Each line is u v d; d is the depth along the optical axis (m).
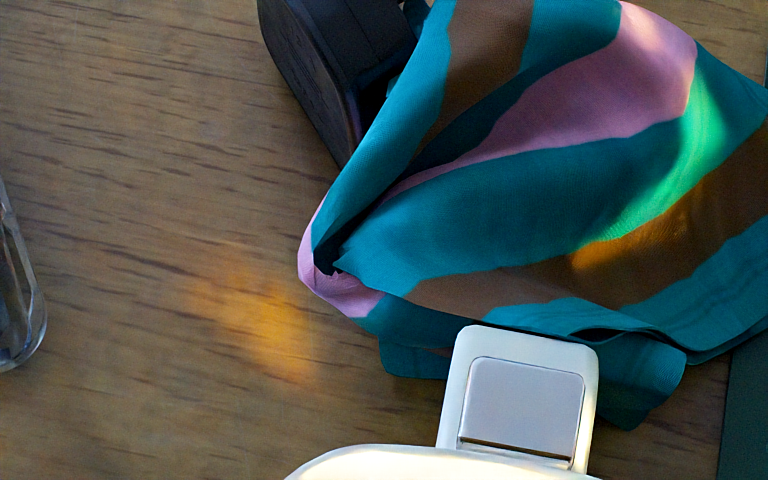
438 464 0.279
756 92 0.405
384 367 0.386
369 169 0.348
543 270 0.368
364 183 0.349
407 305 0.343
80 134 0.412
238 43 0.420
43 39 0.420
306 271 0.348
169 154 0.410
